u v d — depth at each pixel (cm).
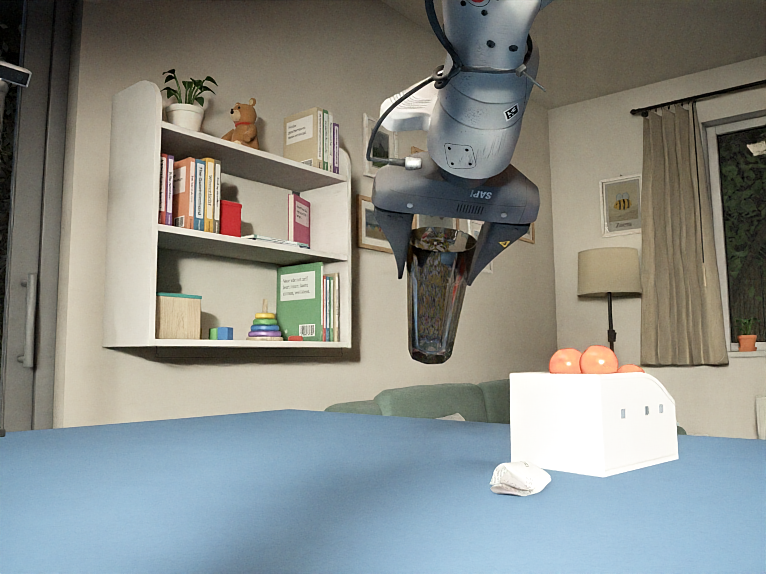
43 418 170.9
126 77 190.8
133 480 66.6
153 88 172.4
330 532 46.6
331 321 218.2
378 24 289.3
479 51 43.8
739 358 343.4
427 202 59.2
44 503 55.8
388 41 294.2
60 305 175.1
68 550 42.1
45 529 47.2
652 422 73.9
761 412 323.9
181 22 207.4
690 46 336.6
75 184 176.5
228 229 193.8
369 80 281.2
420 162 57.6
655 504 53.6
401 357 283.9
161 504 55.6
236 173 216.6
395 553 41.4
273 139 235.0
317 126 224.7
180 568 38.6
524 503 55.0
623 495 57.3
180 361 198.2
